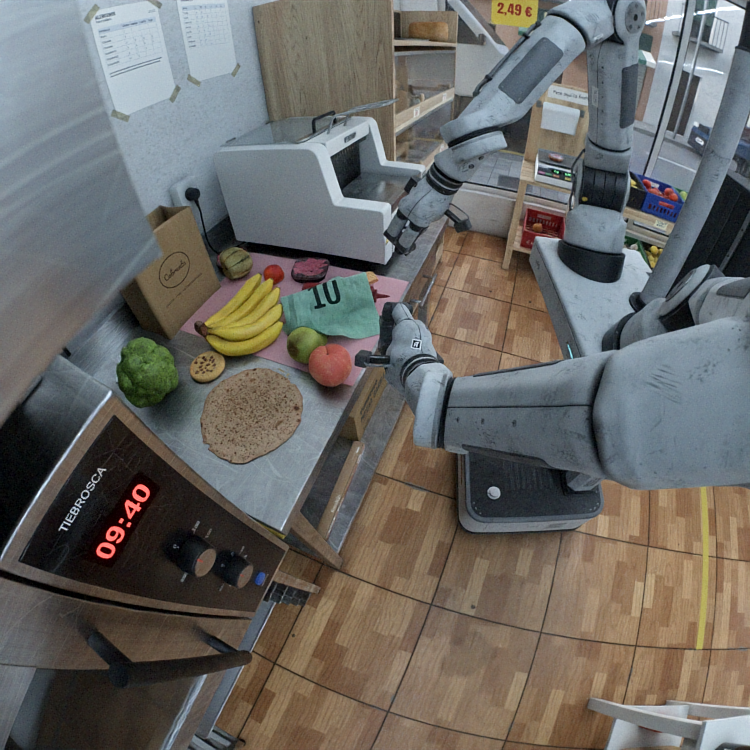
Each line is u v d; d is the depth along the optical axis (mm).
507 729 782
